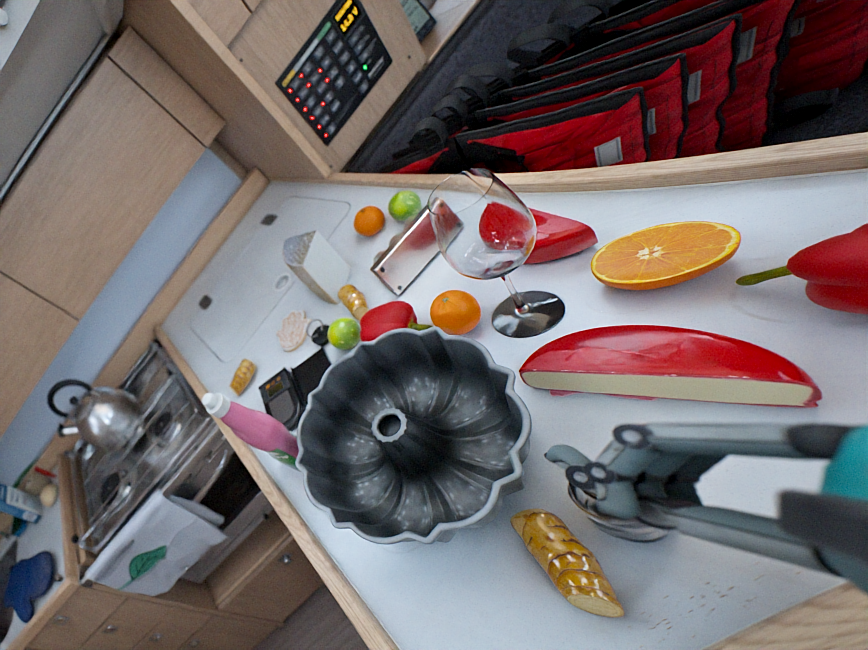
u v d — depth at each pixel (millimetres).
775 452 174
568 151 563
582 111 515
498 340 462
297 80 818
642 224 413
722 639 270
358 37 812
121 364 1313
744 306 339
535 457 381
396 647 388
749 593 279
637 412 346
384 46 839
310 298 789
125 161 990
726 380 299
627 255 383
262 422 526
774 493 290
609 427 353
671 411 334
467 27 840
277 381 724
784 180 366
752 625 266
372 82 866
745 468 301
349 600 435
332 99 859
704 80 527
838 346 305
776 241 349
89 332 1344
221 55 742
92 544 1023
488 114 579
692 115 570
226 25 729
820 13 552
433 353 464
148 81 923
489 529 382
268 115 834
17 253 1012
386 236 701
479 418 429
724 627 279
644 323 372
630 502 212
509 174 537
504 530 372
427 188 667
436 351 460
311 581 1266
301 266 668
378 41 831
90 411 1084
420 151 658
